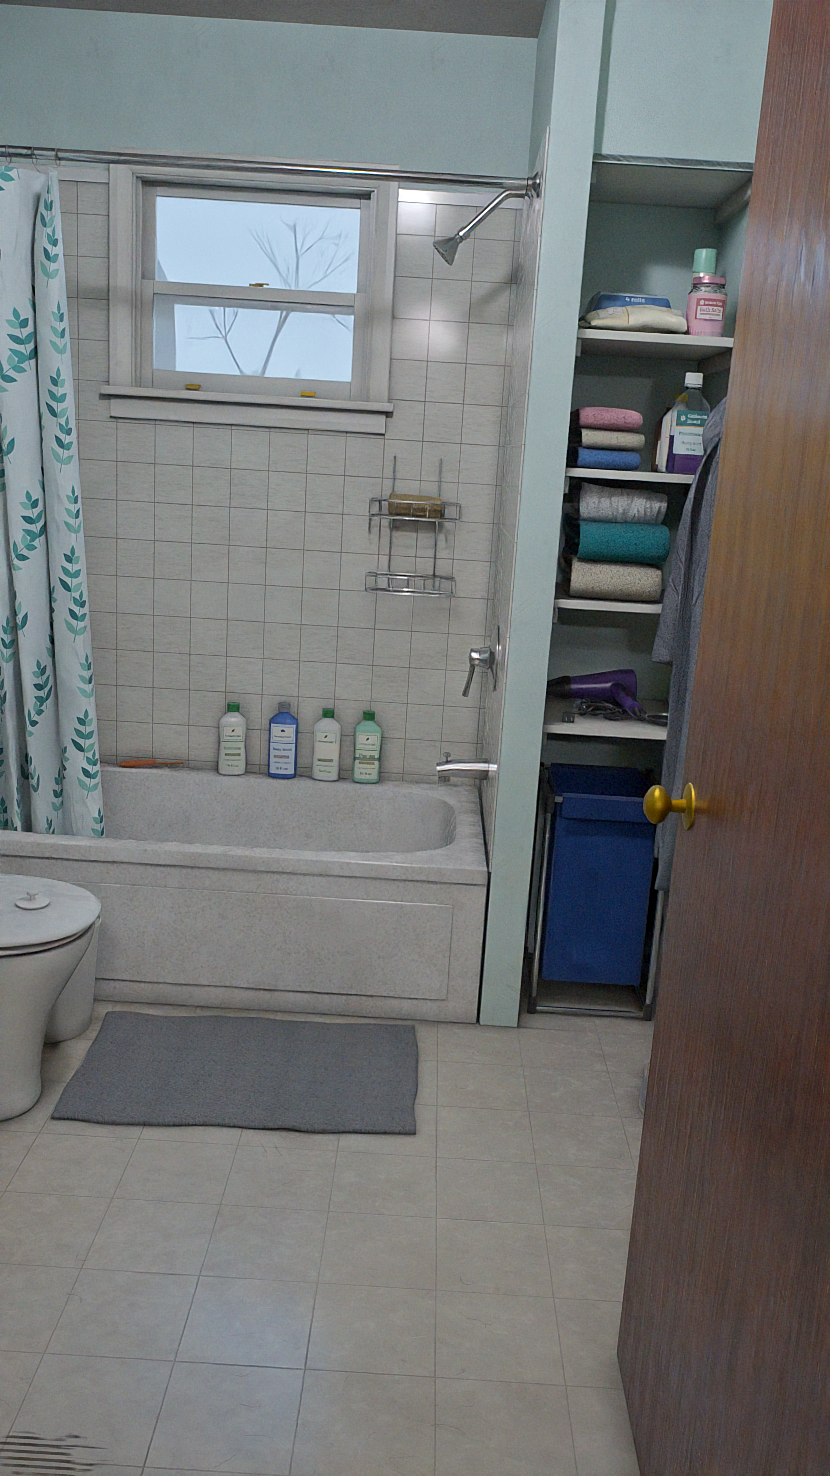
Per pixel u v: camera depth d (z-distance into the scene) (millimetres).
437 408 3418
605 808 2979
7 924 2354
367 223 3376
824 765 1108
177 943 2995
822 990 1076
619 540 2821
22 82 3237
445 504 3362
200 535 3511
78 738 3011
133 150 3258
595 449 2790
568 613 3269
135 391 3381
